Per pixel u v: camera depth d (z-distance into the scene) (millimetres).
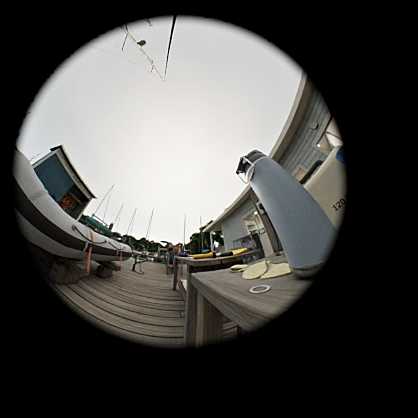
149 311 304
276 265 82
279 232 70
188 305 224
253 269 109
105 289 411
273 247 244
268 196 100
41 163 742
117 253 986
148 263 3433
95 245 606
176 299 584
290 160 1522
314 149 705
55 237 222
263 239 1702
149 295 602
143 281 1044
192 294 278
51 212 254
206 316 69
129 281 875
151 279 1249
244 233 3201
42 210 183
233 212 4462
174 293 749
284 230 61
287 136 1373
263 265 100
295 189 62
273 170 101
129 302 360
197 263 315
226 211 4385
